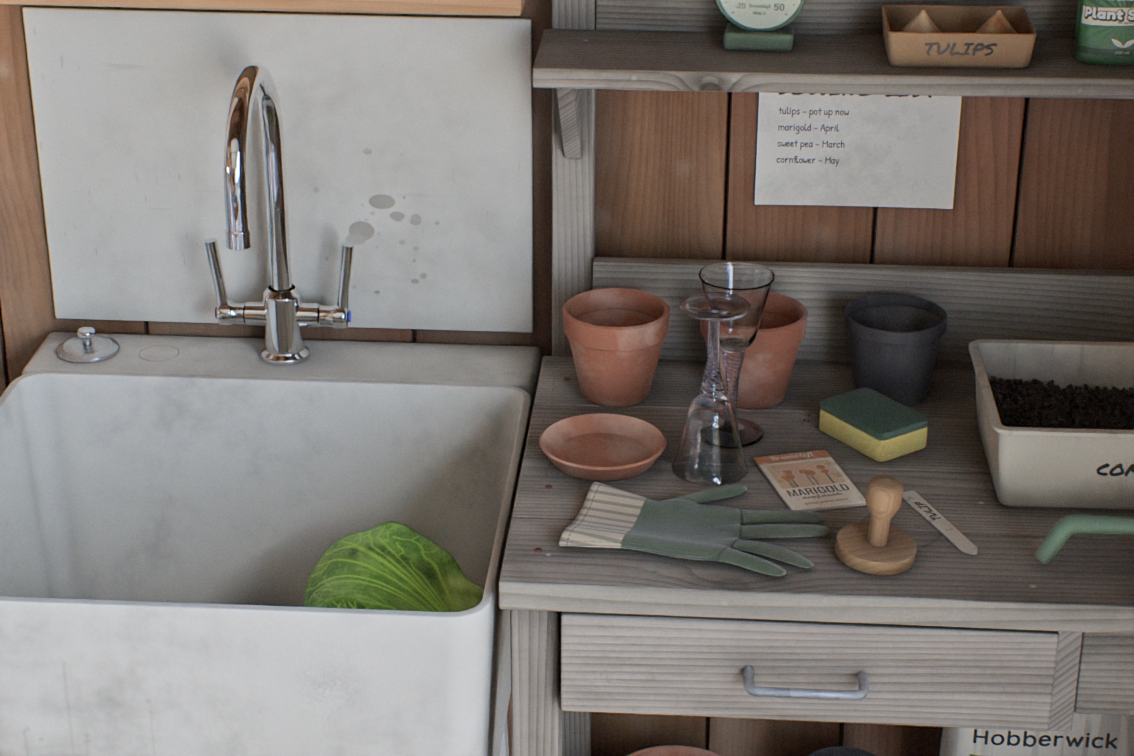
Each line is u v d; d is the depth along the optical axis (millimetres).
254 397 2376
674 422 2224
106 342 2440
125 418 2396
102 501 2435
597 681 1964
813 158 2340
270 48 2330
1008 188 2341
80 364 2404
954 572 1945
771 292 2285
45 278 2470
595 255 2408
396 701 1961
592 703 1974
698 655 1945
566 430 2178
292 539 2435
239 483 2415
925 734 2636
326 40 2321
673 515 2027
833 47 2180
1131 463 2023
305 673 1954
